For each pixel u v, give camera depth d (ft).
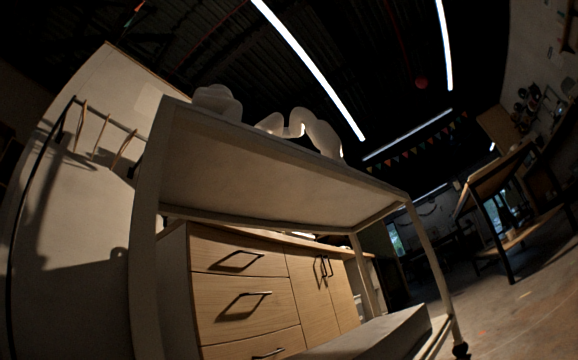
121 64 4.348
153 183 0.737
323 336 2.841
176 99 1.059
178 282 1.846
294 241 3.466
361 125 17.352
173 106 1.018
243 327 1.892
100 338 1.666
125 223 3.164
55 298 1.379
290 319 2.524
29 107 3.079
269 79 12.293
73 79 2.852
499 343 1.251
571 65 2.775
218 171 1.595
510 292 2.459
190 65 10.220
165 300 1.881
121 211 3.192
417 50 11.993
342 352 1.242
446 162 21.445
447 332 1.562
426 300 6.956
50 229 1.789
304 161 1.585
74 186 2.467
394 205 3.030
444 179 26.710
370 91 11.125
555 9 2.056
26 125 2.956
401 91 15.118
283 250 3.276
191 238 2.007
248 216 2.311
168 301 1.844
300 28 10.051
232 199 1.960
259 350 1.844
